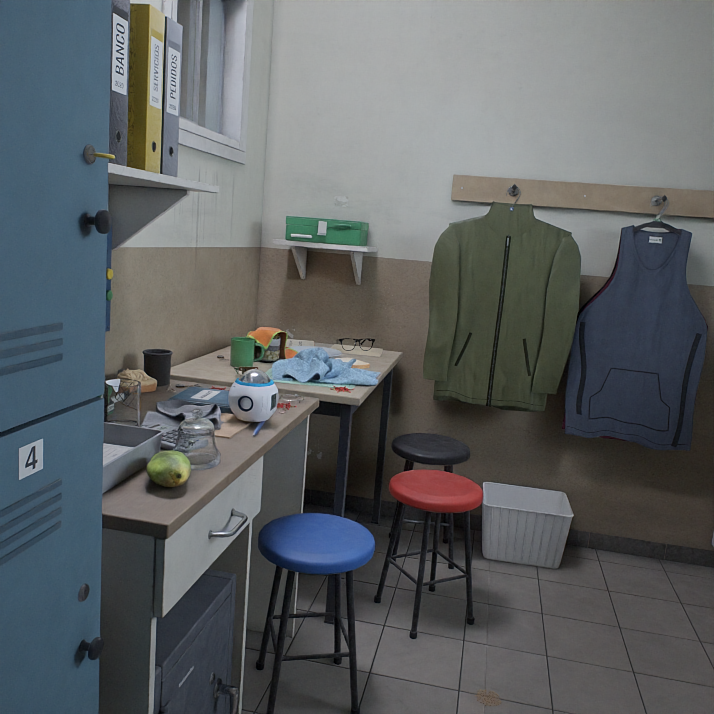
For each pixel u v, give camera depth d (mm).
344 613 2238
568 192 2673
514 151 2709
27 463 853
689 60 2539
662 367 2616
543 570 2651
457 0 2668
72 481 953
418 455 2514
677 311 2571
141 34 1412
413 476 2244
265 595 2075
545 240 2580
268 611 1877
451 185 2777
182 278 2270
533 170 2706
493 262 2628
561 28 2609
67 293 894
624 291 2599
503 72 2674
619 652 2144
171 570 1122
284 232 2944
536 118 2675
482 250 2627
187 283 2311
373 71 2771
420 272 2854
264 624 2091
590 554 2825
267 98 2853
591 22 2586
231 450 1451
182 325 2309
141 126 1442
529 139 2691
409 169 2800
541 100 2661
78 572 994
